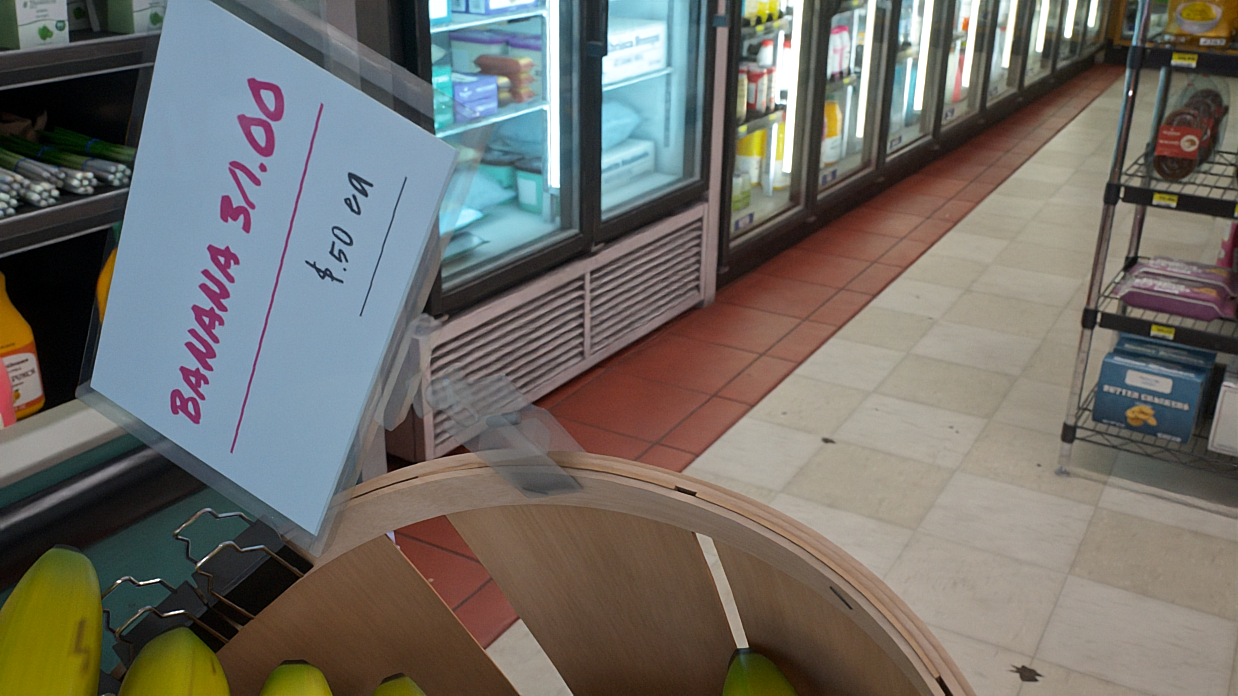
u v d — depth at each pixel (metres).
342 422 0.383
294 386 0.384
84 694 0.337
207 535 1.695
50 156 1.810
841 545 2.428
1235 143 5.809
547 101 2.887
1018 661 2.089
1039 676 2.056
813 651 0.419
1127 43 7.719
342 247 0.354
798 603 0.396
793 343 3.382
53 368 1.879
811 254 4.118
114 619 1.588
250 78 0.342
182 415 0.410
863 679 0.398
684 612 0.459
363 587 0.449
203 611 0.406
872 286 3.827
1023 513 2.554
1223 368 2.938
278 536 0.413
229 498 1.714
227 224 0.367
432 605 0.468
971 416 2.985
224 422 0.403
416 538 2.413
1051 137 5.844
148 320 0.397
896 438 2.869
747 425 2.922
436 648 0.484
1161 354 2.649
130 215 0.381
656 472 0.391
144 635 0.406
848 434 2.885
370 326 0.362
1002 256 4.156
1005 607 2.237
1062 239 4.346
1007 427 2.932
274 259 0.366
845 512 2.548
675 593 0.450
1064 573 2.345
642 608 0.469
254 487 0.411
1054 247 4.258
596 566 0.453
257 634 0.434
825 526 2.494
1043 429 2.924
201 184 0.365
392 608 0.462
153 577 1.629
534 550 0.451
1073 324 3.572
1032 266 4.061
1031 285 3.885
